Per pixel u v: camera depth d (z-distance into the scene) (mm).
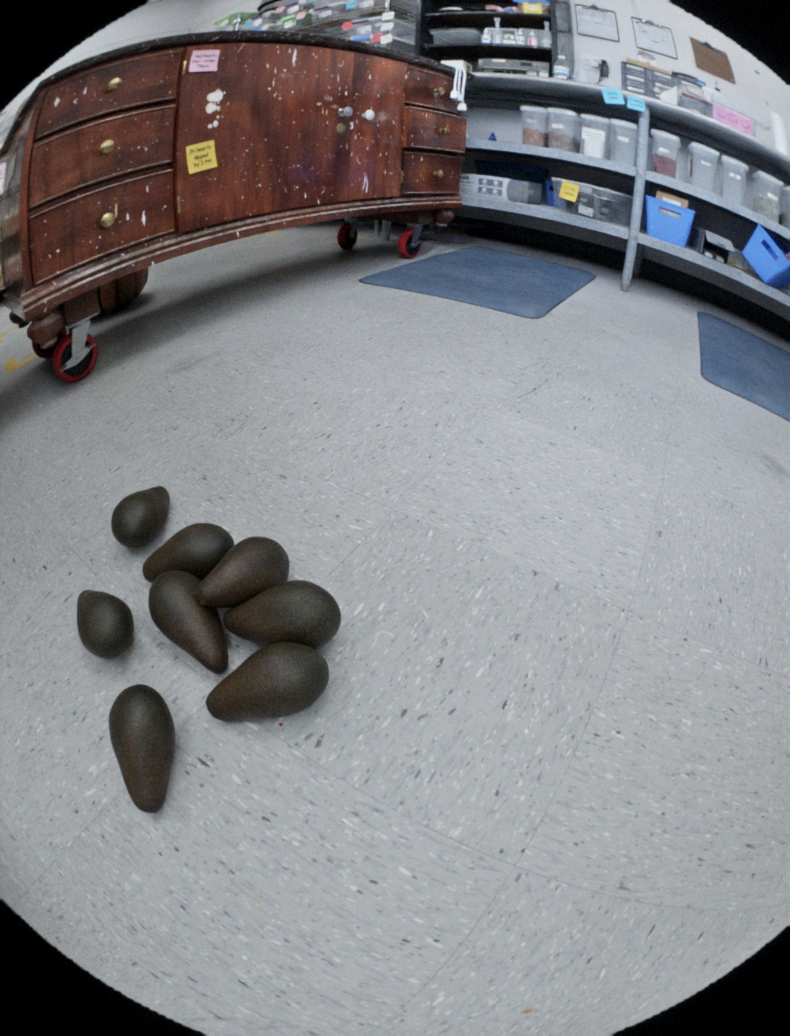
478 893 268
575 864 281
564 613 485
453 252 1778
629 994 144
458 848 301
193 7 1495
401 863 290
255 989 172
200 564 458
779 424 885
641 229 1680
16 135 418
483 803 332
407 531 572
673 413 848
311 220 1133
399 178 1296
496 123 1837
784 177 1072
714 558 548
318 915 247
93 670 392
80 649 408
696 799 309
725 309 1797
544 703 405
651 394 903
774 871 206
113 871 234
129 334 1114
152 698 324
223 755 350
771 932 111
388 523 581
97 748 328
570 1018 136
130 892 222
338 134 1016
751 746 339
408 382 862
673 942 187
